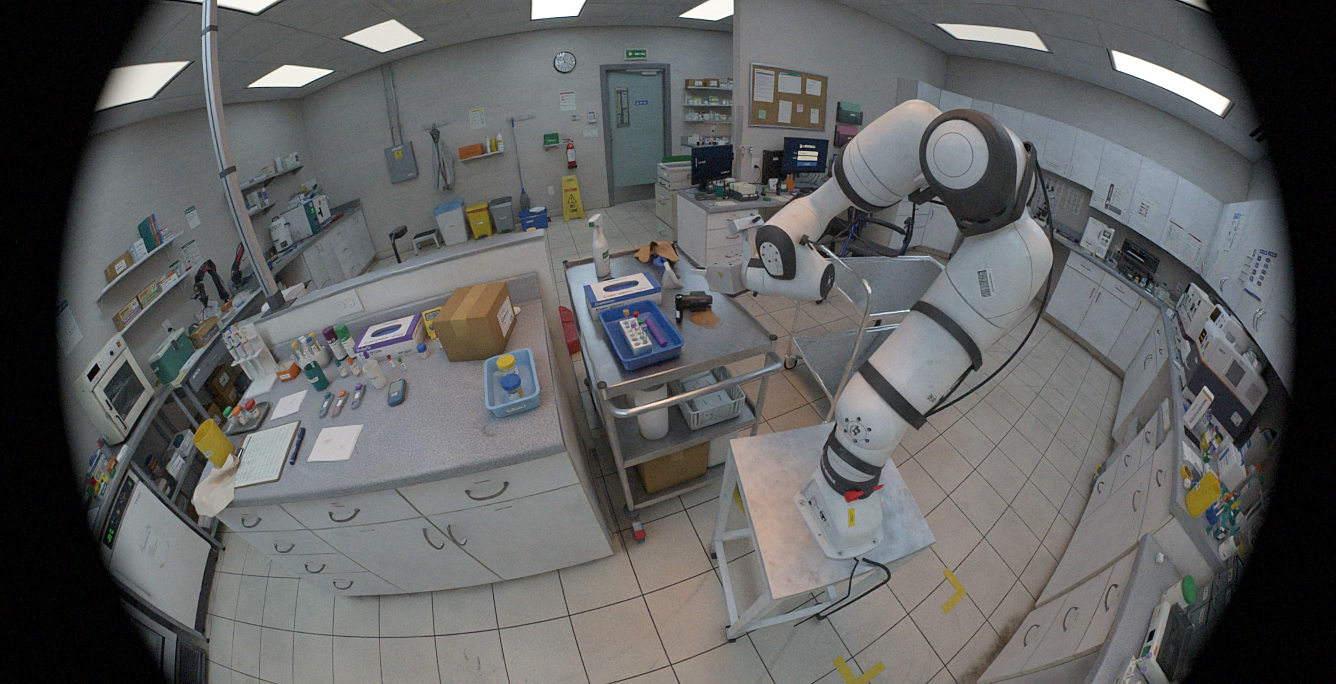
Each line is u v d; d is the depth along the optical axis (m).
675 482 1.290
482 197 4.354
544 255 1.091
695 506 1.436
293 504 0.498
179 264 0.901
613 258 1.497
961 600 0.889
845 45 2.595
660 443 1.110
